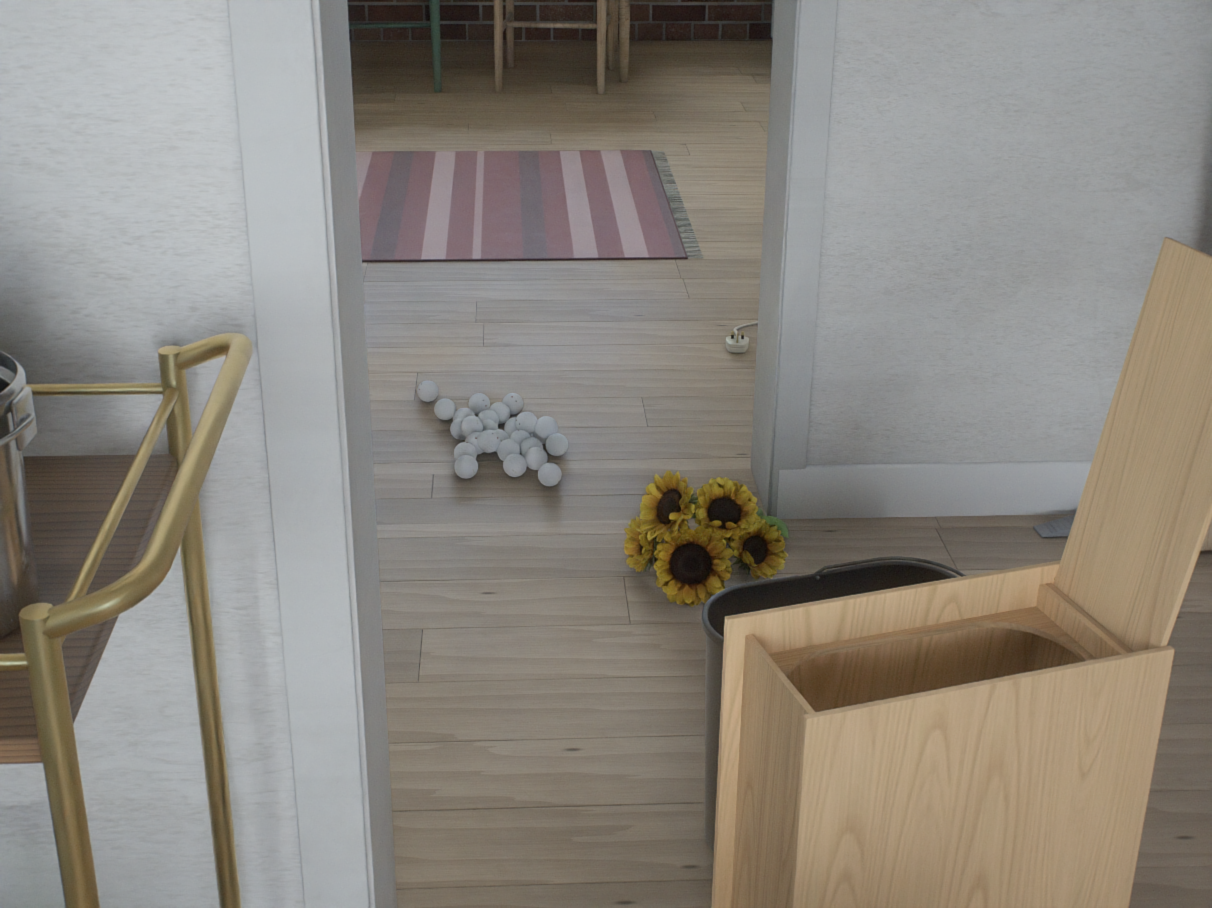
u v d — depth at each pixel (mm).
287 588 1302
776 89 2661
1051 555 2715
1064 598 1794
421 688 2333
